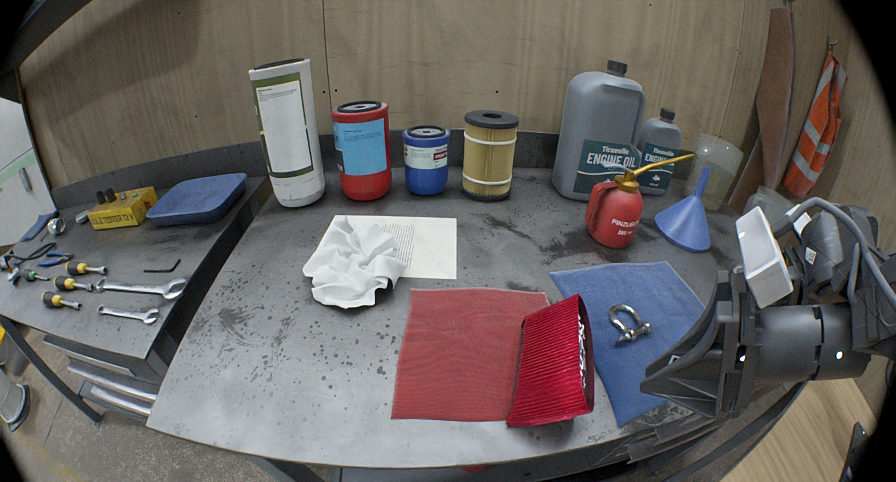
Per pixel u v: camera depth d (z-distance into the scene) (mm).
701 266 508
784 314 136
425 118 766
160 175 744
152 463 816
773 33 509
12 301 334
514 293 459
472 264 512
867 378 443
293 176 593
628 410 303
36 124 518
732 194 921
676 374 206
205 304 424
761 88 641
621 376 341
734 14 524
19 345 483
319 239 561
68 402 857
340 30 616
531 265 511
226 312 415
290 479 492
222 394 311
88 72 507
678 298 442
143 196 620
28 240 561
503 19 620
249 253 527
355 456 275
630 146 603
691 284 468
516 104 751
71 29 389
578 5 589
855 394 206
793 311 132
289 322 409
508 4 597
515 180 760
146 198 632
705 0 521
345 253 511
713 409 176
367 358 372
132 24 476
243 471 907
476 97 739
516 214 635
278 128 529
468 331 406
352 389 337
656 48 638
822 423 208
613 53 660
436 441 292
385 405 323
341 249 503
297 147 565
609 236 538
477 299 450
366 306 439
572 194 682
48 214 670
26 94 425
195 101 663
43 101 483
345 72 680
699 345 181
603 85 528
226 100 679
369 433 296
